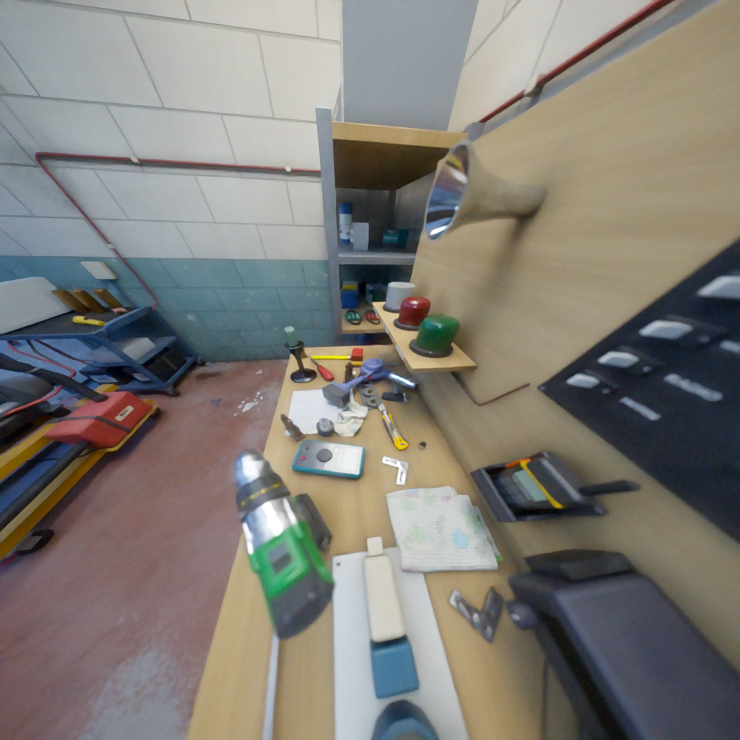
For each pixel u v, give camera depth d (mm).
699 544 151
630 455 181
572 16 324
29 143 869
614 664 139
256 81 811
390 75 429
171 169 973
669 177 150
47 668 627
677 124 145
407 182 886
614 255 183
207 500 1017
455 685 237
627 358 170
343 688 228
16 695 591
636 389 174
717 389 137
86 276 1298
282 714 220
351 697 224
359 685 230
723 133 129
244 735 211
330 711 222
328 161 495
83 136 870
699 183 139
